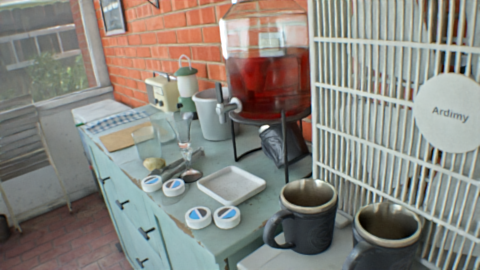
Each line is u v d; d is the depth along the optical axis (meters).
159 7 1.324
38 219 2.129
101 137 1.092
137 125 1.174
